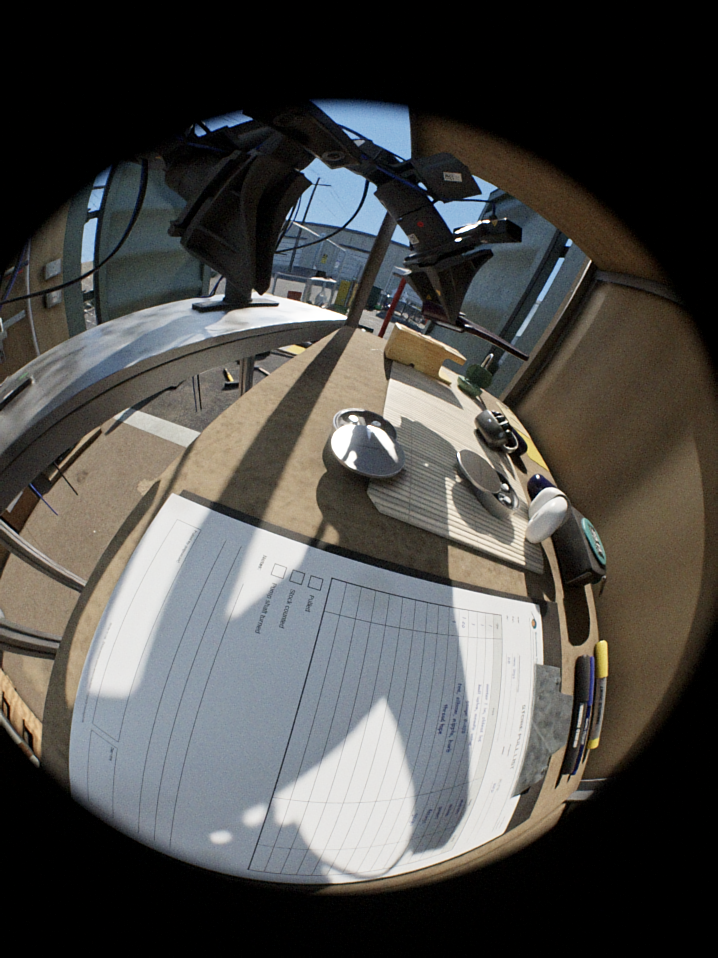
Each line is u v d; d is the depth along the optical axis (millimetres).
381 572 121
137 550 88
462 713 79
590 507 227
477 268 156
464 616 116
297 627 93
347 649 93
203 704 61
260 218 88
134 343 198
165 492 115
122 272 645
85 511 770
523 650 108
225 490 128
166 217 522
